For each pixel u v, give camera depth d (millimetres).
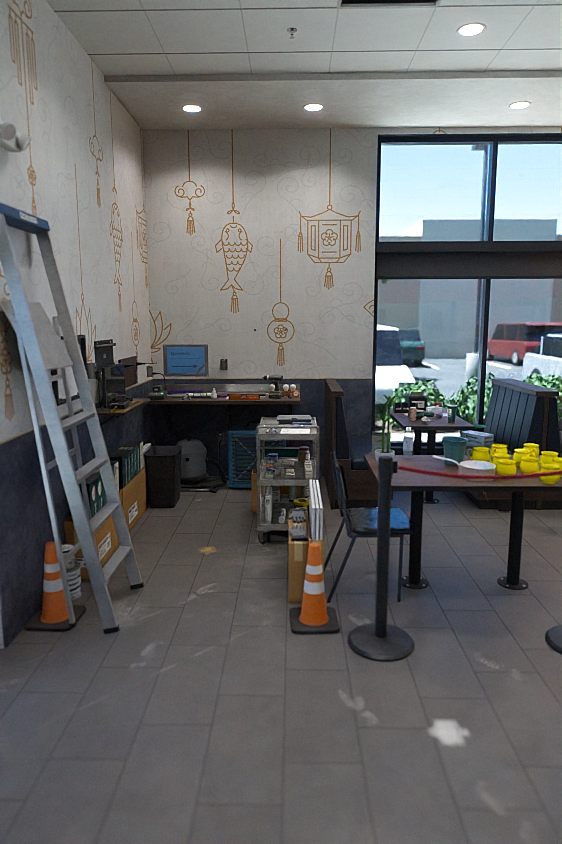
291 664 2907
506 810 2040
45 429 3544
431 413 5501
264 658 2960
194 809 2048
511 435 5513
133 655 2989
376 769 2228
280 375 5796
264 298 6113
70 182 3973
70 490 3063
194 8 3671
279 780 2176
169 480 5262
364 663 2914
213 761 2271
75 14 3739
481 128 5805
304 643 3096
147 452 5356
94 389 4456
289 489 4954
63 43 3851
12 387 3151
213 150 5887
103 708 2582
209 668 2876
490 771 2216
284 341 6181
